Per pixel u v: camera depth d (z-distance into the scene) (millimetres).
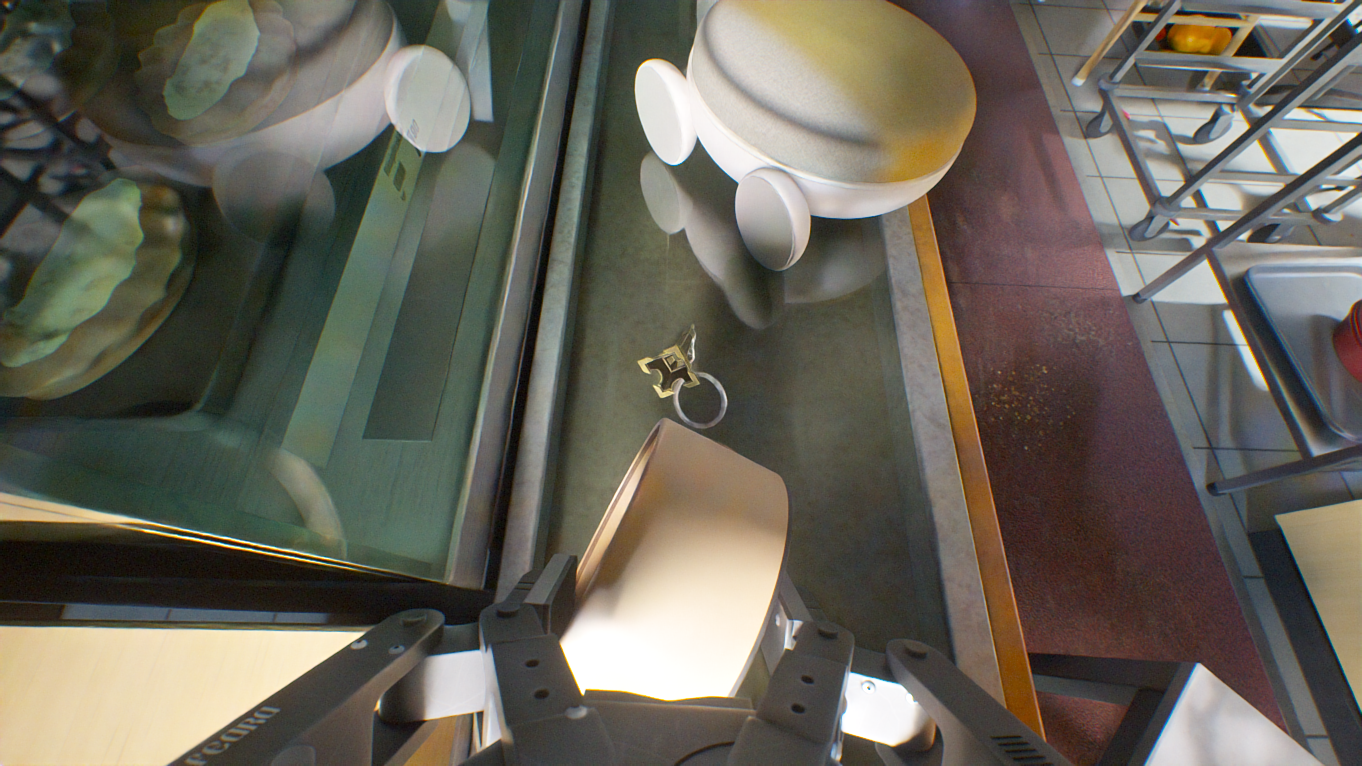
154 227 244
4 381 210
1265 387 1324
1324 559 994
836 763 82
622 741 82
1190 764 367
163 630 177
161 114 276
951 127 285
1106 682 455
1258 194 1608
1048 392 1288
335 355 225
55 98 281
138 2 335
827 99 269
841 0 312
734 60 279
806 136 268
